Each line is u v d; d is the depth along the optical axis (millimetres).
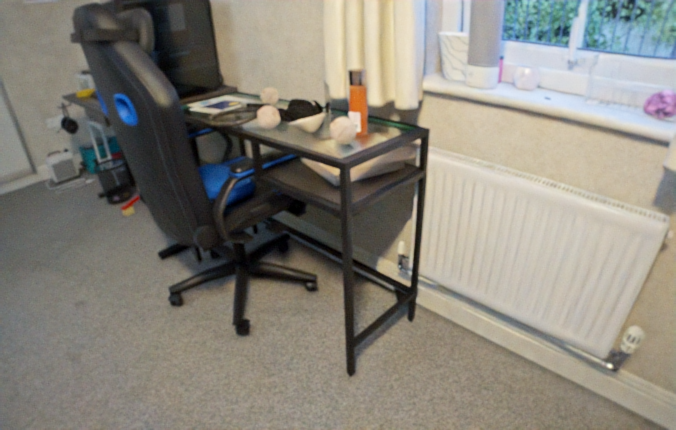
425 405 1137
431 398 1158
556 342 1163
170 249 1895
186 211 1137
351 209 946
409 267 1528
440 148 1219
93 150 2914
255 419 1115
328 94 1097
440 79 1160
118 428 1068
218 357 1334
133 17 923
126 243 2016
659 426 982
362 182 1083
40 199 2592
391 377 1240
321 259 1839
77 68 2850
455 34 1156
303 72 1508
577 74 980
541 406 1089
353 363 1224
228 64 1843
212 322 1489
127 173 2499
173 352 1351
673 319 879
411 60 985
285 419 1115
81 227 2191
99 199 2530
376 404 1152
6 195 2699
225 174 1385
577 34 959
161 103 921
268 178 1137
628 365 1012
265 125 1113
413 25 940
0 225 2259
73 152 3053
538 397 1118
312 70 1470
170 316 1519
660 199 811
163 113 936
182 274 1765
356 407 1146
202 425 1092
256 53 1661
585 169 921
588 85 892
